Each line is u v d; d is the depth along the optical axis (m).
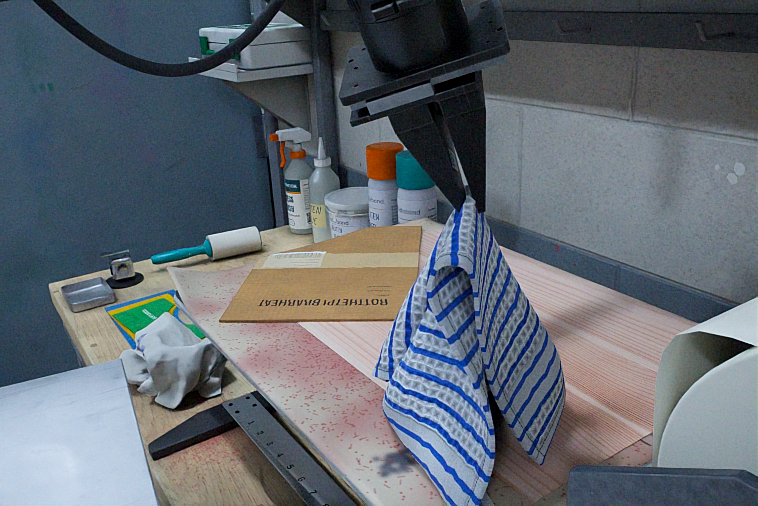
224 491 0.752
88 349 1.073
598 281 1.028
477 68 0.391
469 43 0.393
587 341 0.665
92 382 0.644
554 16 0.935
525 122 1.073
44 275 1.674
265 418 0.852
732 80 0.783
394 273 0.836
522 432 0.492
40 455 0.543
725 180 0.820
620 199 0.957
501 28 0.394
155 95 1.705
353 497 0.734
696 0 0.795
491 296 0.461
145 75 1.678
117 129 1.676
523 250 1.149
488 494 0.476
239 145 1.870
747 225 0.811
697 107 0.828
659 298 0.943
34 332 1.699
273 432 0.826
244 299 0.789
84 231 1.700
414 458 0.517
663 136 0.876
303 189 1.481
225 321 0.743
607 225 0.988
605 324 0.695
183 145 1.781
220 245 1.378
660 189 0.899
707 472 0.201
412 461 0.513
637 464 0.497
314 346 0.685
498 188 1.164
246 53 1.432
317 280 0.828
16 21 1.491
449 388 0.476
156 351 0.888
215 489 0.756
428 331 0.484
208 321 0.748
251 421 0.847
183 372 0.895
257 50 1.437
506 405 0.477
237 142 1.864
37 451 0.548
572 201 1.032
